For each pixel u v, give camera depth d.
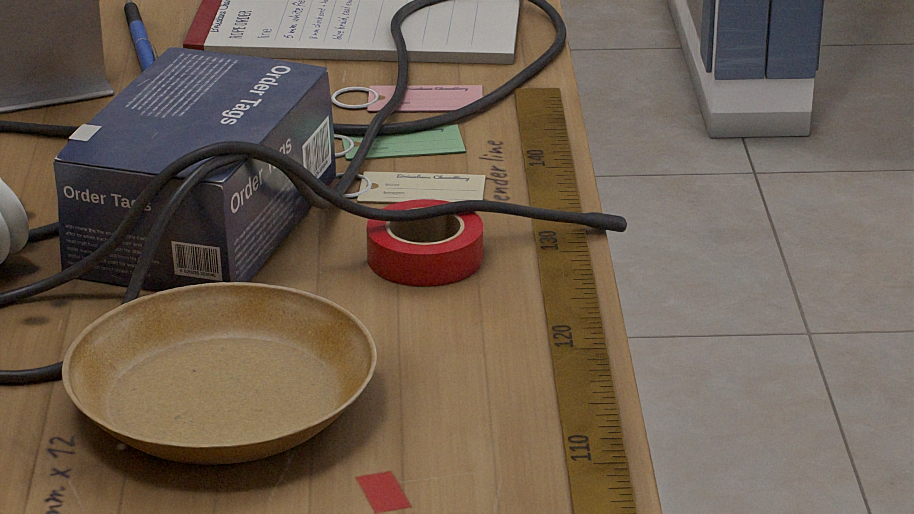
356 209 1.168
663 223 3.093
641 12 3.748
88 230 1.157
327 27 1.447
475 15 1.464
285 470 1.020
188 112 1.187
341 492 1.005
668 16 3.733
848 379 2.738
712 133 3.321
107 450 1.035
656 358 2.782
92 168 1.138
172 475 1.017
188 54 1.254
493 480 1.013
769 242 3.044
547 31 1.461
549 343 1.117
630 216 3.111
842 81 3.503
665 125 3.366
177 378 1.081
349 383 1.066
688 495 2.524
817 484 2.542
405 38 1.431
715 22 3.241
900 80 3.506
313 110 1.222
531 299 1.155
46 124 1.324
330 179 1.262
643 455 1.030
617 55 3.594
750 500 2.515
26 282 1.173
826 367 2.762
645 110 3.413
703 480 2.550
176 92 1.210
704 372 2.753
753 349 2.800
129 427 1.043
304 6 1.478
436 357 1.106
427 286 1.168
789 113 3.310
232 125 1.172
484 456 1.030
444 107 1.356
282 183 1.191
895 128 3.355
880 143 3.310
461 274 1.171
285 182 1.195
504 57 1.413
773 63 3.256
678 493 2.527
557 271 1.177
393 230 1.195
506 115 1.349
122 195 1.139
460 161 1.295
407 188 1.262
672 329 2.843
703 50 3.312
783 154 3.279
